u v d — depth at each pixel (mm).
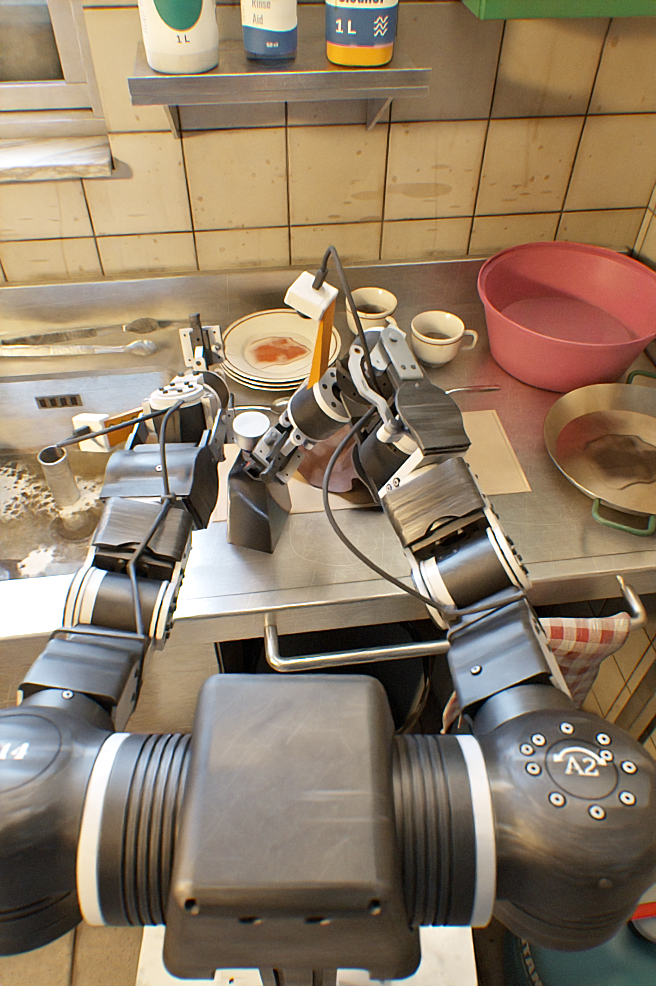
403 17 962
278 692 389
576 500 958
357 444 678
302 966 401
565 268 1215
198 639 847
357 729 375
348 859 332
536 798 369
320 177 1101
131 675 508
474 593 570
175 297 1190
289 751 367
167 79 798
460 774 384
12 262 1129
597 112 1089
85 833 364
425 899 368
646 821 361
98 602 582
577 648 841
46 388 1145
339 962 394
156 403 715
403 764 389
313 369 690
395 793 376
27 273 1146
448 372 1143
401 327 1226
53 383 1140
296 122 1039
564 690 475
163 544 619
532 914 386
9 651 811
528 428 1054
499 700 455
